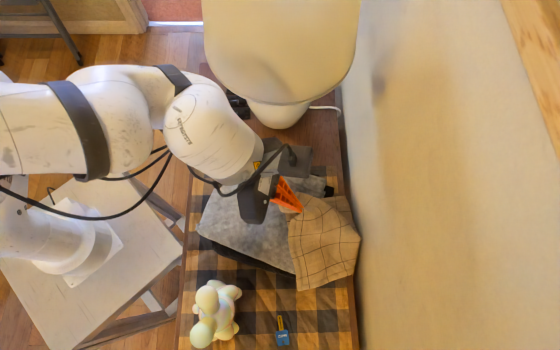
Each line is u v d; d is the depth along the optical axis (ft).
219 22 1.336
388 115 1.554
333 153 2.339
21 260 2.211
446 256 1.047
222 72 1.602
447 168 1.035
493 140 0.818
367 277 1.937
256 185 1.334
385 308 1.629
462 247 0.958
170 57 5.832
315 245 1.976
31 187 4.871
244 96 1.633
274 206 1.975
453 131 0.998
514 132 0.746
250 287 1.986
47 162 0.860
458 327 0.984
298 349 1.868
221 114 1.037
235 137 1.089
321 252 1.989
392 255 1.524
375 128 1.753
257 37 1.288
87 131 0.841
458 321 0.983
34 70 5.650
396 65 1.447
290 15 1.188
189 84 1.133
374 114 1.767
